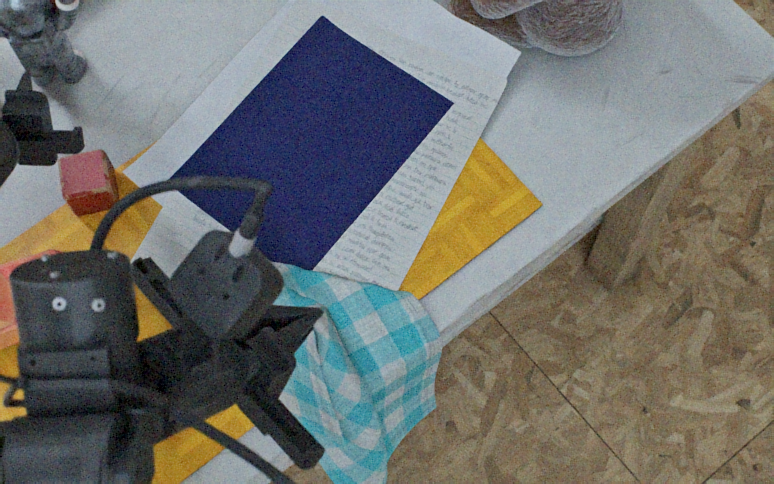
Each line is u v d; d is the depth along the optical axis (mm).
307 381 819
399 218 965
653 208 1289
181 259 954
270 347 681
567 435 1461
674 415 1468
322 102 1007
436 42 1023
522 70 1021
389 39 1030
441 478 1443
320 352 772
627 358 1498
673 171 1209
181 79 1024
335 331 782
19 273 588
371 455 864
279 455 896
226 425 902
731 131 1621
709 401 1475
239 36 1040
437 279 945
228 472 891
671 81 1015
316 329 753
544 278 1542
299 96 1010
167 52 1035
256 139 995
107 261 599
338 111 1003
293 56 1021
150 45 1038
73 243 963
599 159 987
